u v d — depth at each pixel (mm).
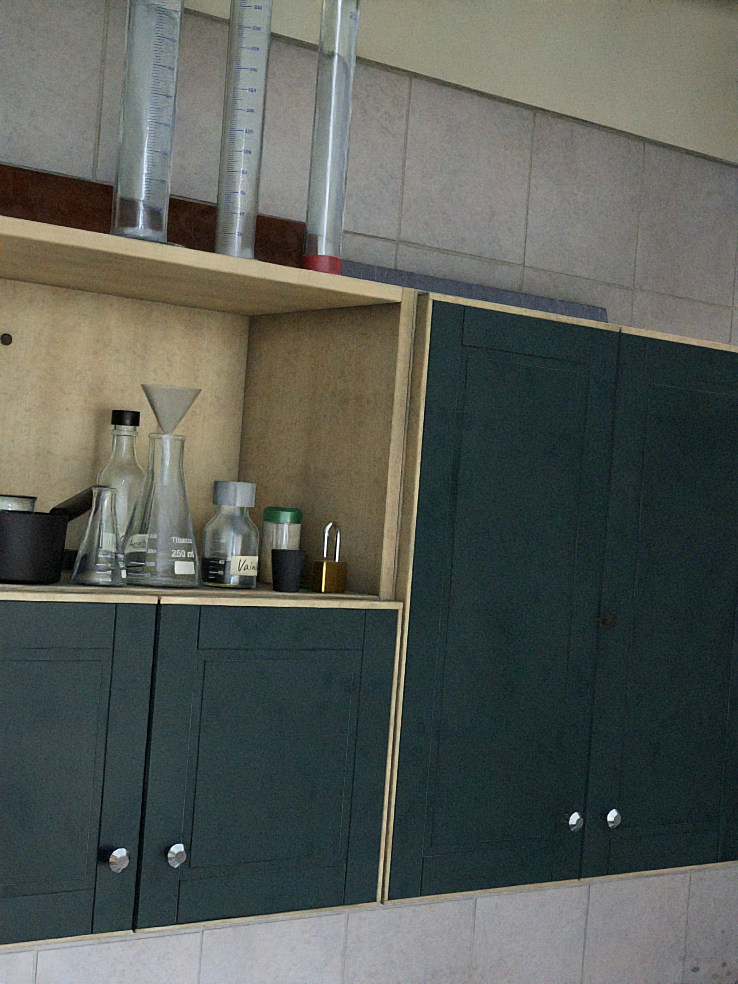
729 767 1916
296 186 1894
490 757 1687
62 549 1431
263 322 1829
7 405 1679
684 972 2362
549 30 2110
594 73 2162
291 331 1780
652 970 2320
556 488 1728
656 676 1834
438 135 2019
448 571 1644
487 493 1669
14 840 1366
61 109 1710
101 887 1418
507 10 2065
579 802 1768
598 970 2254
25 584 1398
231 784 1495
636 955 2299
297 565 1566
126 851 1410
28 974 1729
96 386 1740
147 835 1444
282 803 1531
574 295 2172
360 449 1660
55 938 1394
